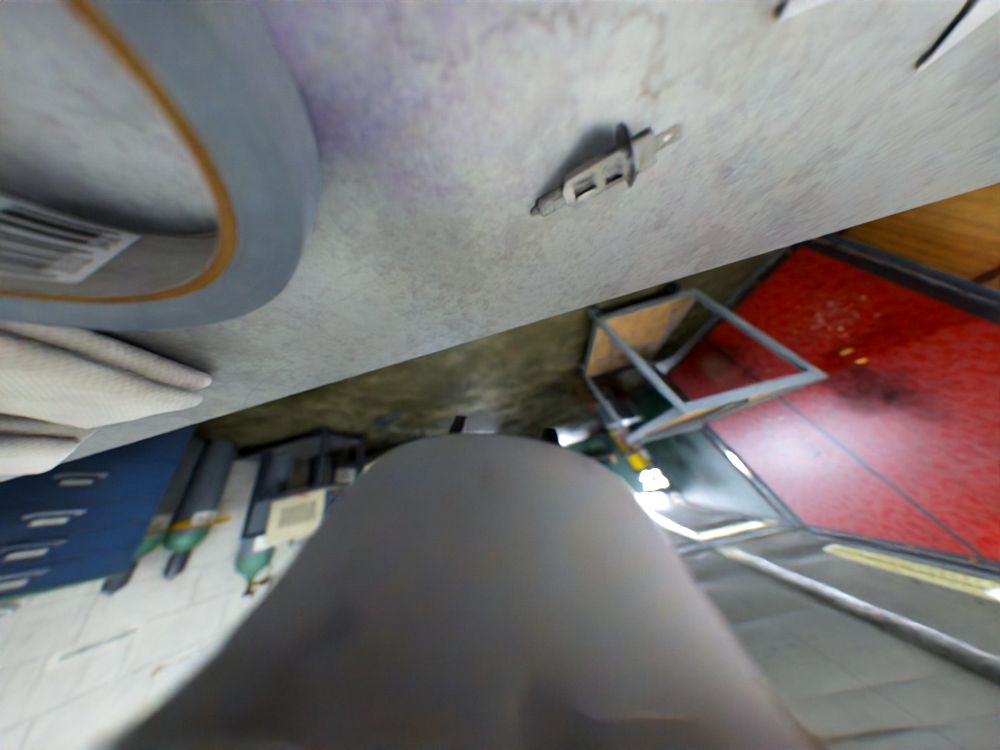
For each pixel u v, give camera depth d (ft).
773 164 0.373
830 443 4.048
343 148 0.253
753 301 4.157
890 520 3.753
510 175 0.308
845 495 4.203
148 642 4.596
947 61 0.303
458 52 0.215
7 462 0.486
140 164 0.232
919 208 3.187
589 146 0.300
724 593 10.873
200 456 6.162
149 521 4.009
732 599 10.353
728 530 16.234
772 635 8.067
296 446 7.057
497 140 0.275
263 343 0.467
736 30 0.241
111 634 4.303
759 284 3.949
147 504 4.068
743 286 4.173
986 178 0.502
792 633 7.967
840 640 7.317
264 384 0.582
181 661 4.827
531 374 7.105
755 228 0.483
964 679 5.667
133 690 4.265
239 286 0.226
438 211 0.327
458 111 0.248
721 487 7.468
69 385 0.345
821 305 3.355
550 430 0.299
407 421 8.327
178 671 4.748
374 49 0.205
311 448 7.501
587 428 18.462
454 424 0.285
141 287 0.218
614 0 0.209
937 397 2.779
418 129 0.253
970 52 0.300
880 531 3.951
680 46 0.242
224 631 5.508
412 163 0.277
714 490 7.894
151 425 0.631
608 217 0.391
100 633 4.221
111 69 0.187
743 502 6.824
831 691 6.091
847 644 7.137
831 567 10.849
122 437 0.651
